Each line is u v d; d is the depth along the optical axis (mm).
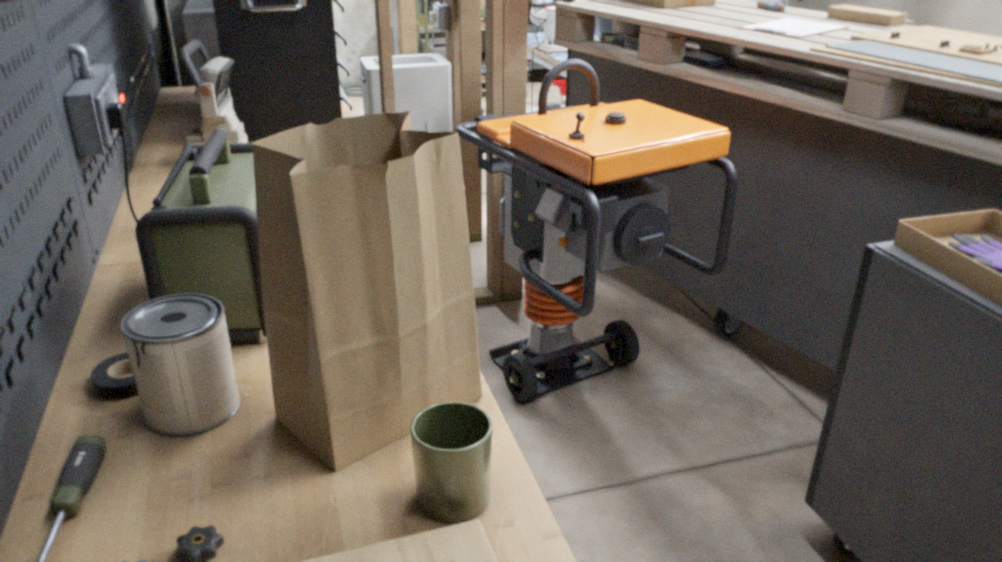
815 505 1946
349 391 825
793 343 2563
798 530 2076
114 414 944
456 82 3507
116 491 824
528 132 2119
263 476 847
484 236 3797
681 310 3149
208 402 903
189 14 2725
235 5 1790
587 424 2482
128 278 1268
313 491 827
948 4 3437
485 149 2311
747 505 2160
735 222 2646
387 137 910
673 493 2202
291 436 909
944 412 1521
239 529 777
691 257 2378
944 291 1481
